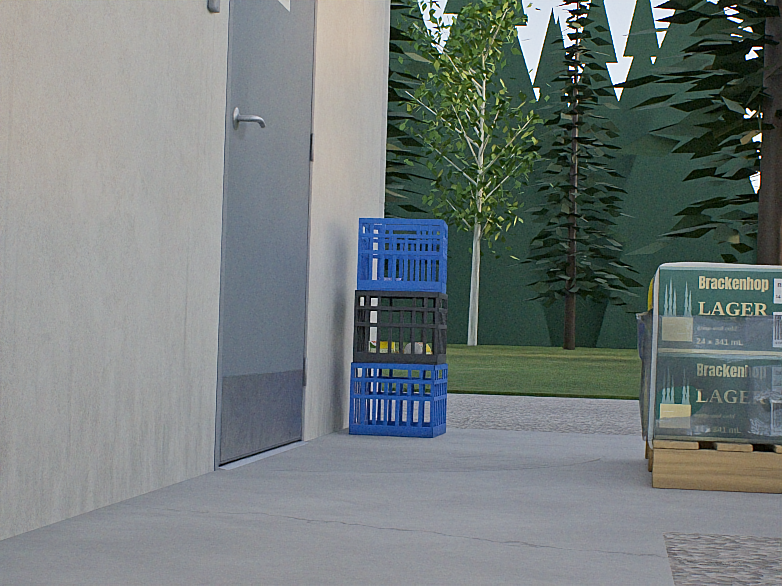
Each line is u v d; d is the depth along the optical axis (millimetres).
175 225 3564
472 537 2809
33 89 2686
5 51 2561
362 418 5509
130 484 3281
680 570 2480
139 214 3295
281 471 4003
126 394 3239
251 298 4323
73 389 2922
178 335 3611
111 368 3138
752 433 3891
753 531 3024
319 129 5226
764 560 2623
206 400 3872
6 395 2601
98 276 3046
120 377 3197
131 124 3226
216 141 3905
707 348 3917
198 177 3747
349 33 5748
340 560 2479
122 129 3169
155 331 3430
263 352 4486
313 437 5257
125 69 3179
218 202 3939
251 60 4253
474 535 2838
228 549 2565
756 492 3804
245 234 4235
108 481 3137
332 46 5420
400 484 3753
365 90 6136
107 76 3069
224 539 2685
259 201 4389
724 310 3913
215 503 3230
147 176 3344
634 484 3933
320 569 2380
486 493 3599
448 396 9163
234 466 4089
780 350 3886
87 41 2950
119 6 3131
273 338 4612
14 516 2649
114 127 3119
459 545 2697
